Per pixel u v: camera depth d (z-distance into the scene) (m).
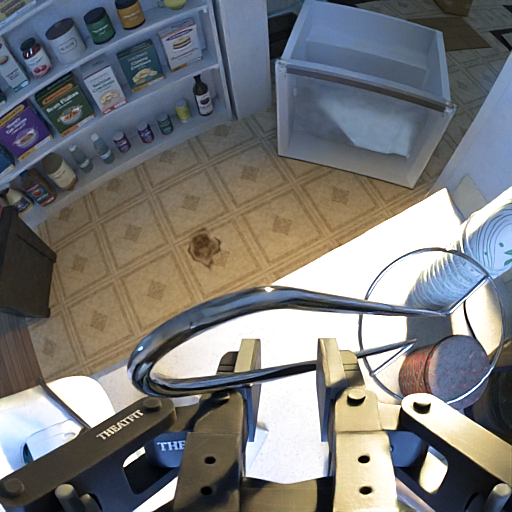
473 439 0.070
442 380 0.411
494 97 0.406
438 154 1.707
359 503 0.054
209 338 0.584
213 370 0.567
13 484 0.056
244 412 0.101
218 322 0.063
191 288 1.569
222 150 1.784
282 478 0.503
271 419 0.536
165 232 1.662
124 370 0.575
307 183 1.692
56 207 1.718
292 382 0.553
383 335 0.565
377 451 0.067
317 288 0.598
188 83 1.644
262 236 1.622
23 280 1.372
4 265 1.194
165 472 0.092
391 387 0.537
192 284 1.574
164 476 0.091
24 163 1.364
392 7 2.173
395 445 0.087
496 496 0.050
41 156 1.374
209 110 1.742
